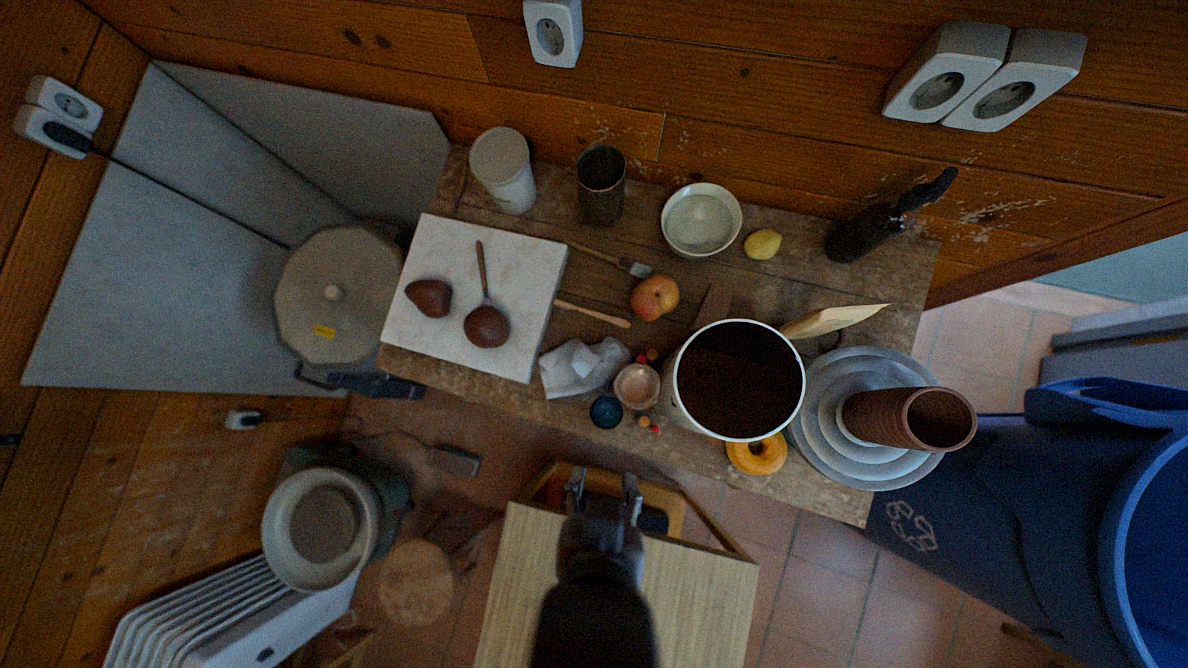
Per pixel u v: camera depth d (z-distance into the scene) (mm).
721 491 1293
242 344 1016
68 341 700
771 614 1232
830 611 1207
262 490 1242
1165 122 321
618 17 374
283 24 522
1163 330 951
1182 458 688
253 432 1146
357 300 867
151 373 838
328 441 1475
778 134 452
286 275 902
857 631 1192
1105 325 1107
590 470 1231
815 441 434
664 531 1067
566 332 607
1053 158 379
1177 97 302
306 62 586
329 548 1095
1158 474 735
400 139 694
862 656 1182
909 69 328
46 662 825
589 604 127
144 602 987
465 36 451
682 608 628
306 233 1100
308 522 1113
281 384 1172
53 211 647
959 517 728
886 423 361
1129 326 1015
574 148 592
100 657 925
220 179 855
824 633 1203
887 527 942
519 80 491
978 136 381
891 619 1181
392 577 986
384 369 648
